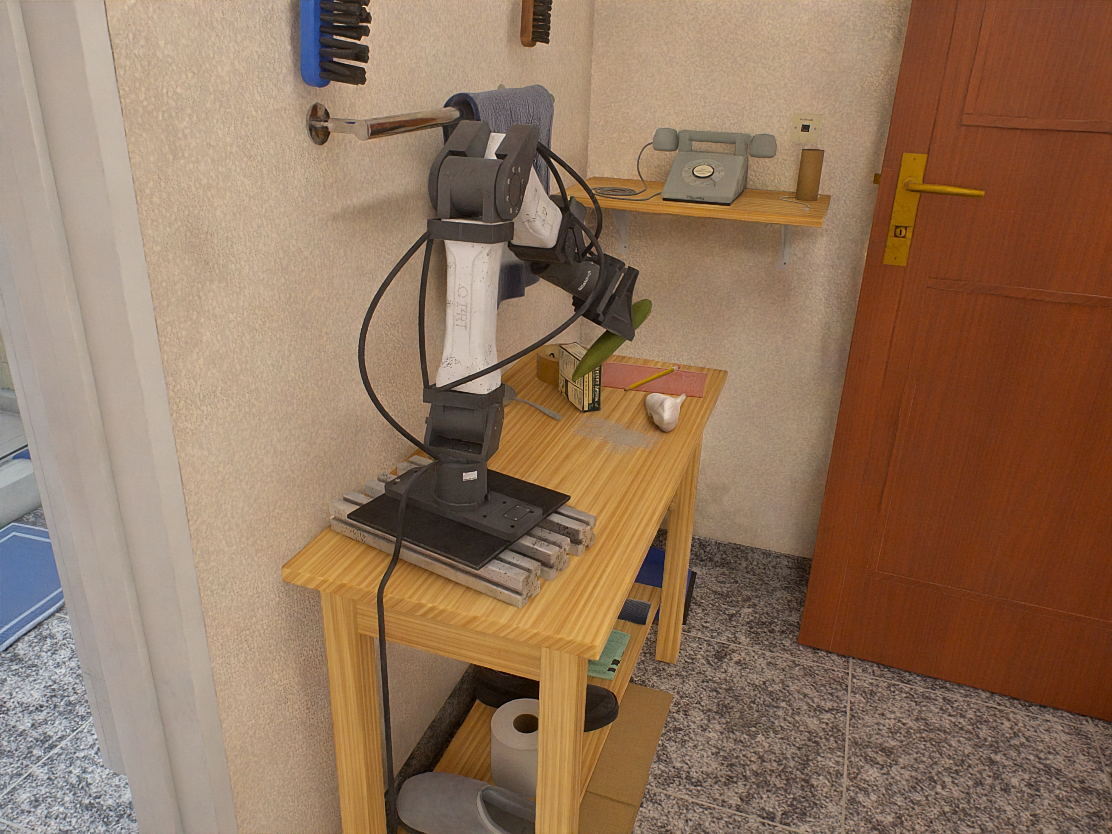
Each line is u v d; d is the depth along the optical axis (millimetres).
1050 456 1590
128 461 825
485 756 1408
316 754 1200
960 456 1651
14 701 1714
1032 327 1523
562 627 922
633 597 1820
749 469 2100
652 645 1926
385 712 986
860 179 1777
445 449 1018
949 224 1511
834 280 1869
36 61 688
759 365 1995
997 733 1708
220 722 980
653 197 1716
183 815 1021
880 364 1643
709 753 1639
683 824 1489
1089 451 1563
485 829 1223
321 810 1241
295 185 951
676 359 2058
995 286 1516
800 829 1486
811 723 1719
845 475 1749
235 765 1019
